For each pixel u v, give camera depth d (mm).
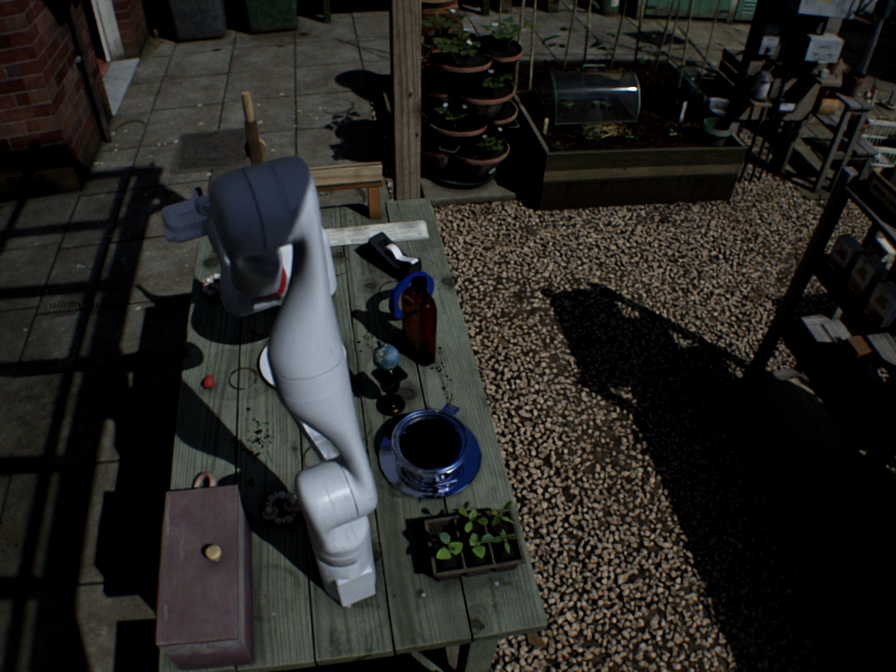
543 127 3206
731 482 2159
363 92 4051
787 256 3017
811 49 2852
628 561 1968
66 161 3147
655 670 1721
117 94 4066
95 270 2838
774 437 2296
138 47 4480
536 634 1792
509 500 1244
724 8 5189
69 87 3149
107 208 3173
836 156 3263
